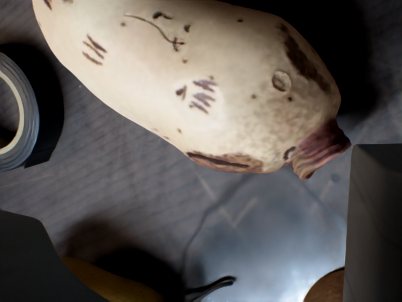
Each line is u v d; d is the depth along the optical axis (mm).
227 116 260
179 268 356
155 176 352
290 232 324
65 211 382
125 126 354
